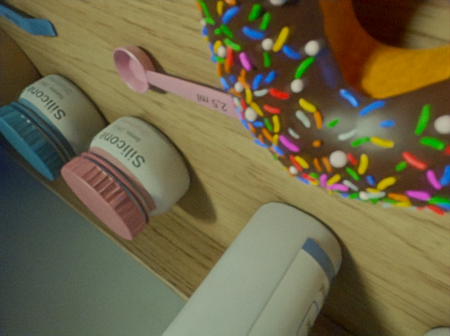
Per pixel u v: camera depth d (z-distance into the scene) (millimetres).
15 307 300
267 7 63
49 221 361
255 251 162
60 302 302
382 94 73
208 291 154
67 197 346
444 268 140
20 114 241
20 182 401
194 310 149
